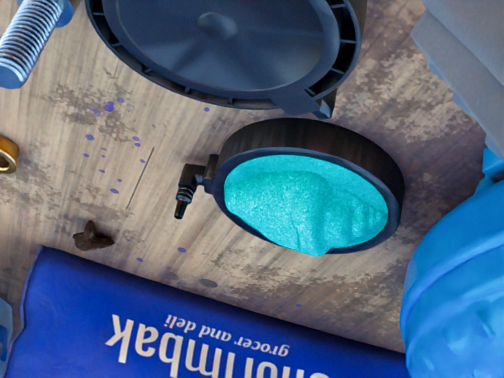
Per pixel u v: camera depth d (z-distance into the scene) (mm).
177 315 593
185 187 424
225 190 420
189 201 424
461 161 384
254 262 537
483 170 362
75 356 549
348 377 593
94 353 551
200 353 577
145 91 395
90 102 415
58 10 320
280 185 394
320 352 601
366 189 392
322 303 572
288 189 391
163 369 557
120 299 586
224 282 578
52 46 379
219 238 518
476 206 347
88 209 527
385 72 342
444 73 57
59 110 429
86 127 438
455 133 367
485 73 51
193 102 395
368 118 373
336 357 602
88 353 551
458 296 342
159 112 409
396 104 359
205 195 473
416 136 376
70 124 439
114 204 511
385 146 389
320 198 391
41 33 308
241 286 578
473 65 53
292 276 543
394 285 520
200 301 606
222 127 408
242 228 457
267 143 382
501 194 334
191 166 431
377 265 501
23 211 557
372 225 406
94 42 369
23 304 573
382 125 375
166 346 570
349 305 564
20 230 589
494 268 322
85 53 378
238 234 507
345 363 601
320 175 390
